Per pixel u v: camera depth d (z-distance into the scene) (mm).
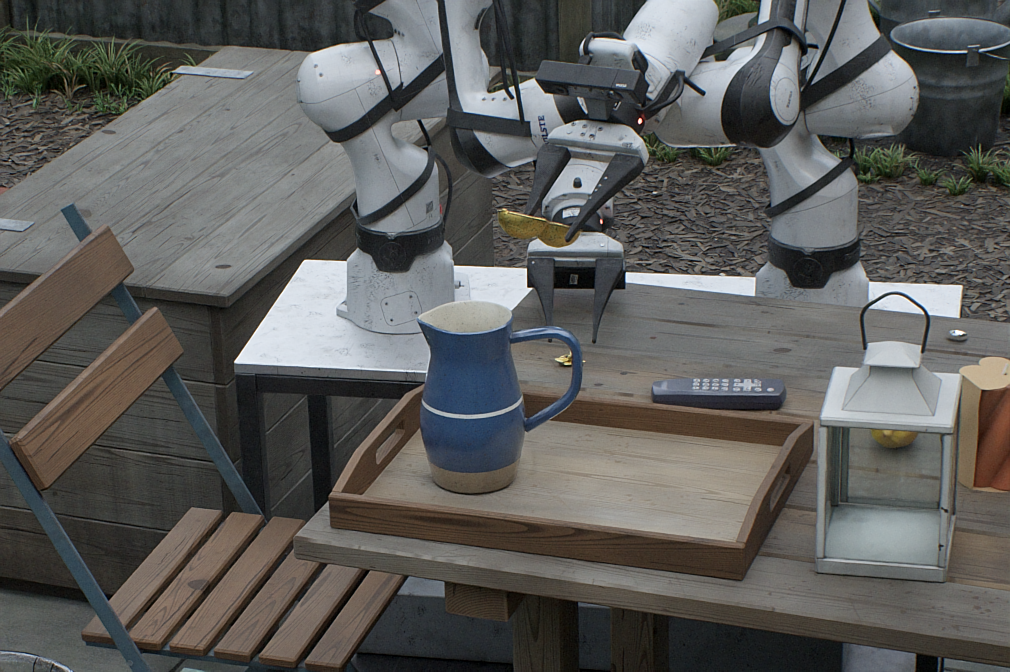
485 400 2951
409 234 3703
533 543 2882
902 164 6031
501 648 3864
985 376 2948
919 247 5651
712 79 3105
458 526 2907
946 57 6015
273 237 4224
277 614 3397
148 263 4150
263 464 3757
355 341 3736
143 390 3504
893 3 6779
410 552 2906
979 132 6118
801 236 3578
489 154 3465
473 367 2941
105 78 6860
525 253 5724
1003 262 5551
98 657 4257
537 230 2953
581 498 2984
